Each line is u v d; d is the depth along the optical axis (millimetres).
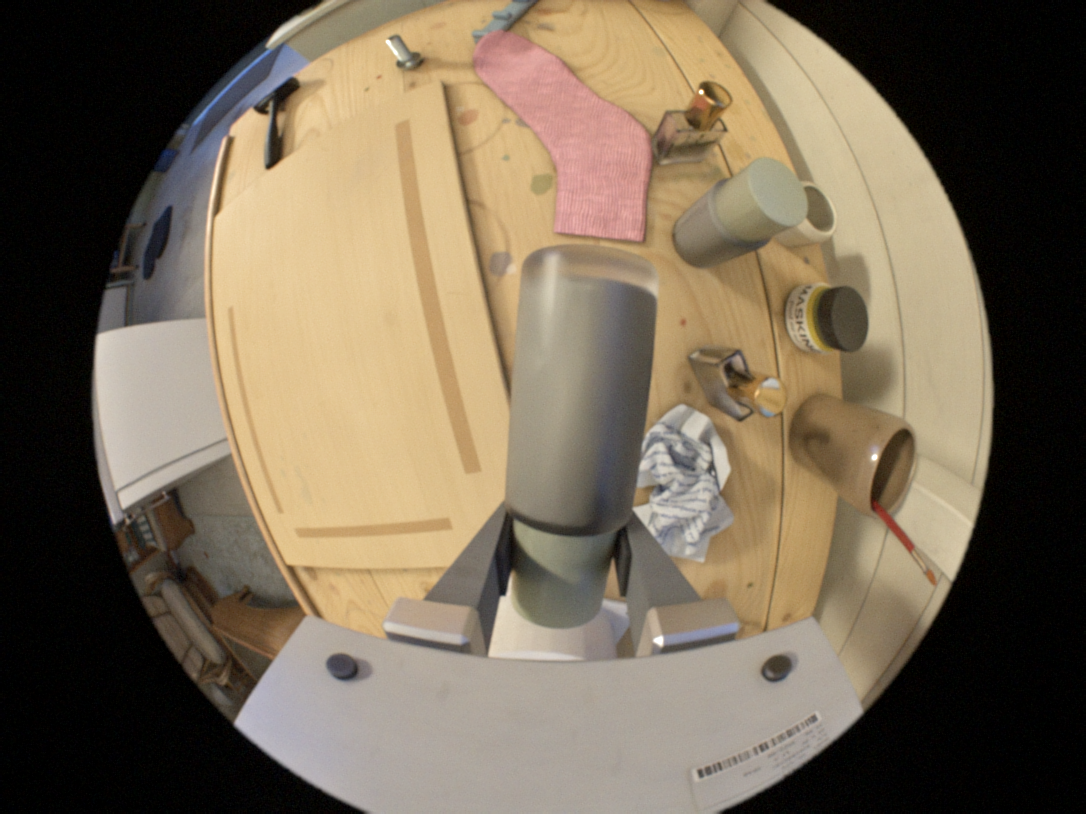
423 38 197
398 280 232
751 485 251
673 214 222
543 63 194
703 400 242
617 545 111
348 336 241
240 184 229
